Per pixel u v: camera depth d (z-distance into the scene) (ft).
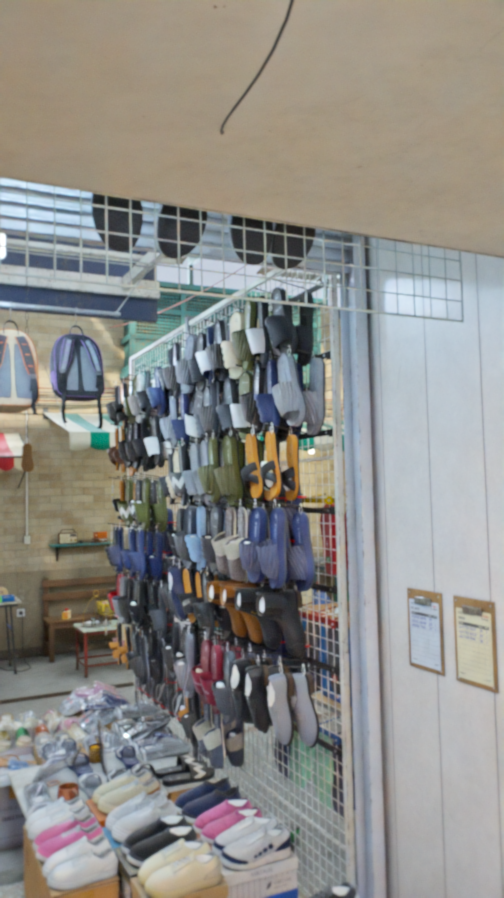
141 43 3.071
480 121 3.792
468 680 7.258
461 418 7.400
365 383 8.702
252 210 4.922
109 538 28.264
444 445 7.627
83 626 24.080
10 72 3.257
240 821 9.251
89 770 11.787
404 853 8.173
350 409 8.961
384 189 4.626
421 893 7.904
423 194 4.719
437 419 7.729
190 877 8.024
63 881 8.370
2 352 12.520
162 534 14.214
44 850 8.996
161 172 4.308
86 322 28.438
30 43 3.052
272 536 8.994
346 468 8.878
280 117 3.706
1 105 3.530
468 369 7.314
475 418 7.221
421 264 7.983
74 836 9.120
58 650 27.147
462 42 3.114
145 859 8.538
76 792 10.623
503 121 3.797
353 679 8.721
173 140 3.921
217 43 3.083
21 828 12.224
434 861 7.717
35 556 27.014
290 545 9.383
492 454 7.011
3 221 7.214
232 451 9.961
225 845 8.756
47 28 2.957
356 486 8.874
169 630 14.294
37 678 23.550
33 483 27.158
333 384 9.134
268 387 9.687
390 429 8.465
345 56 3.197
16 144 3.924
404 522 8.219
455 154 4.162
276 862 8.635
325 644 9.733
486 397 7.087
